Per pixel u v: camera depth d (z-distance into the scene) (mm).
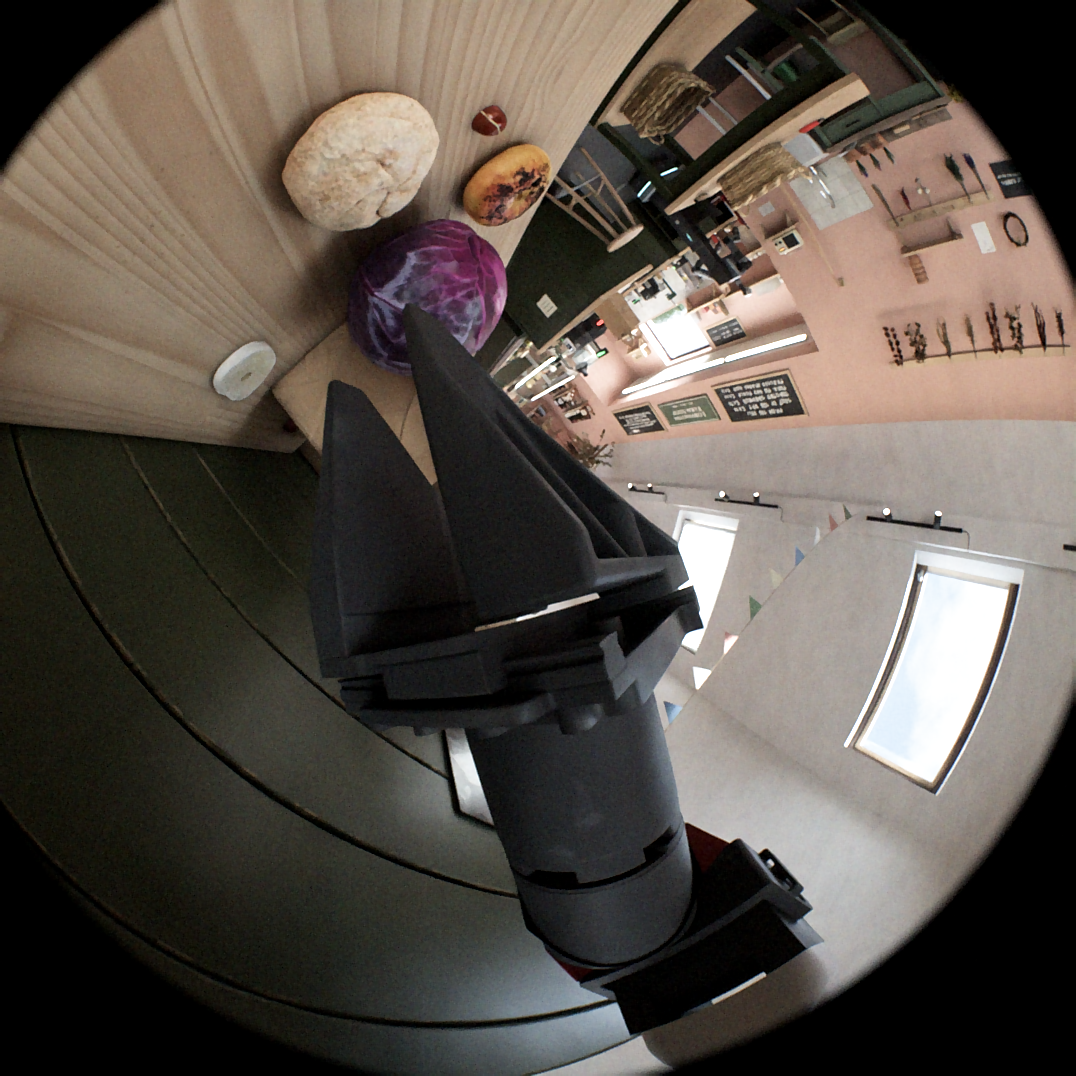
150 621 130
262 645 216
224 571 234
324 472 92
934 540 1493
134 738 73
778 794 1769
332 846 117
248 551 290
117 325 113
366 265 262
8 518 52
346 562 84
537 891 59
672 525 5047
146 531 169
